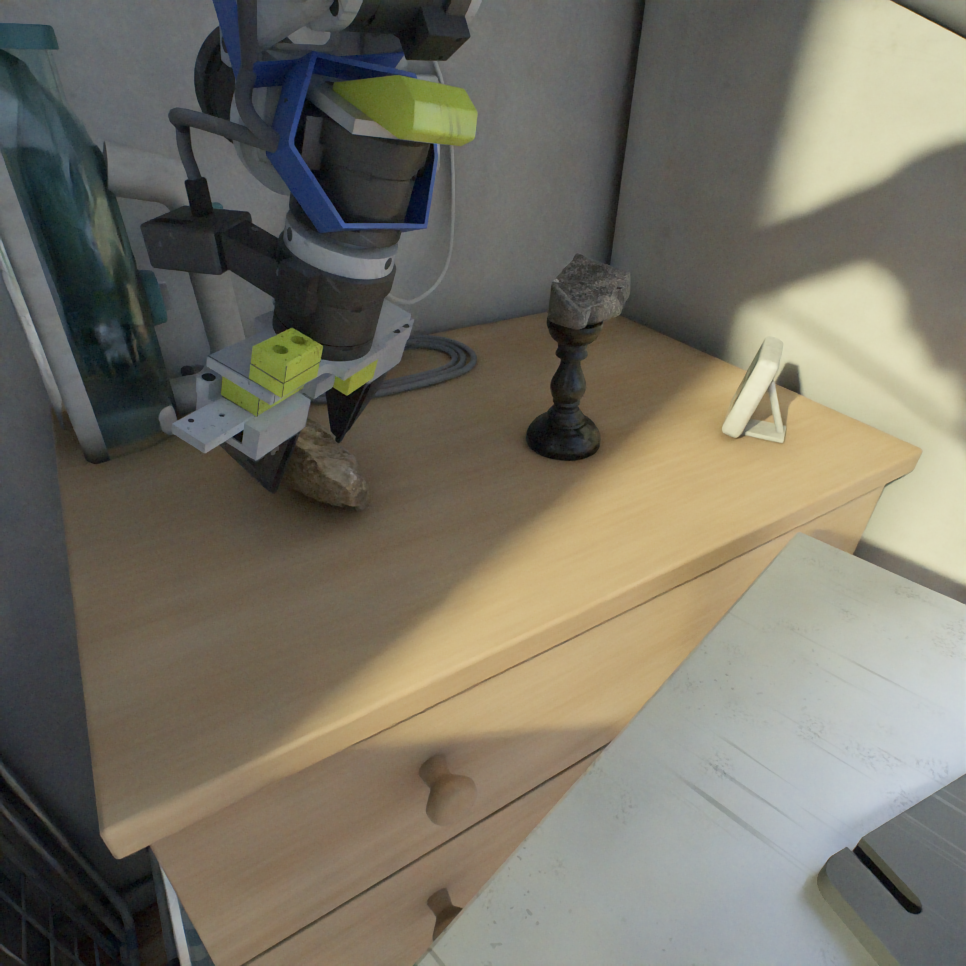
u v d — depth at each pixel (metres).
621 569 0.382
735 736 0.281
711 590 0.458
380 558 0.384
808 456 0.499
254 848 0.321
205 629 0.334
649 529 0.415
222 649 0.323
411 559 0.384
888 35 0.473
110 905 0.890
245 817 0.305
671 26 0.624
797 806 0.255
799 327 0.598
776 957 0.211
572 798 0.255
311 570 0.374
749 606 0.348
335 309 0.328
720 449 0.504
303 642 0.328
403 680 0.310
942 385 0.508
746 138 0.590
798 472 0.479
